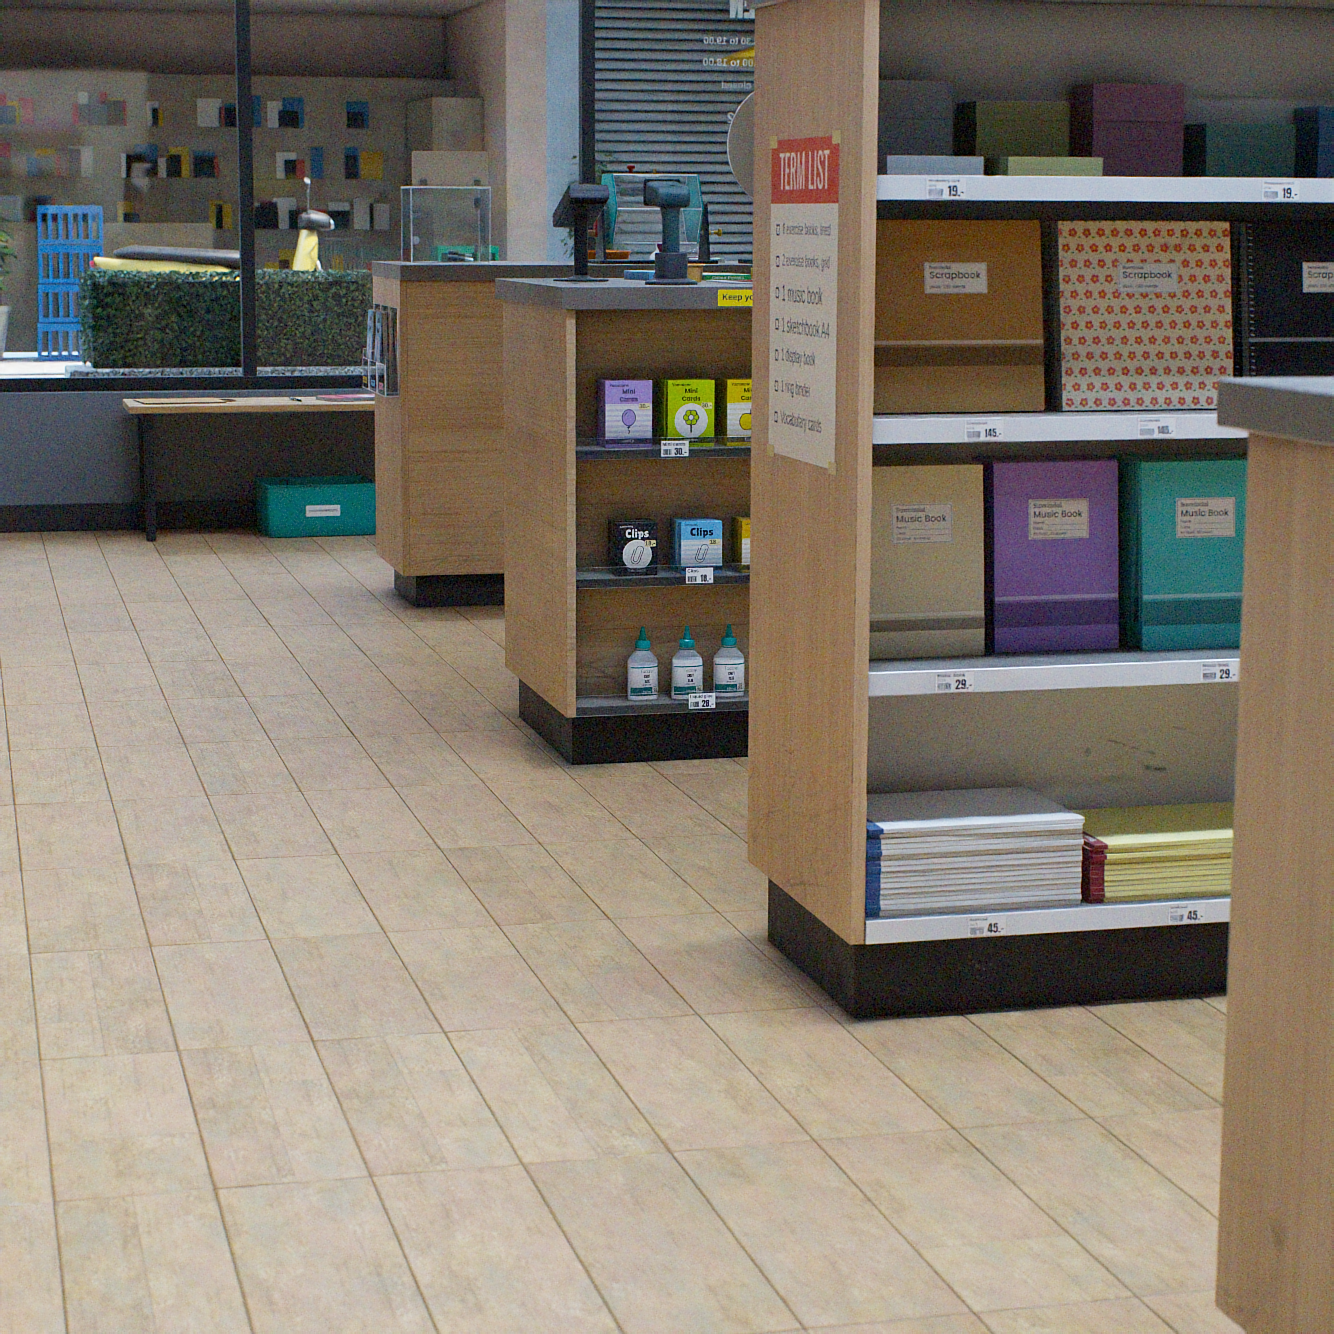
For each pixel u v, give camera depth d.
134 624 7.012
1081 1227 2.860
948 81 3.533
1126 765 3.850
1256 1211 2.316
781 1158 3.065
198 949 3.924
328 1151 3.082
